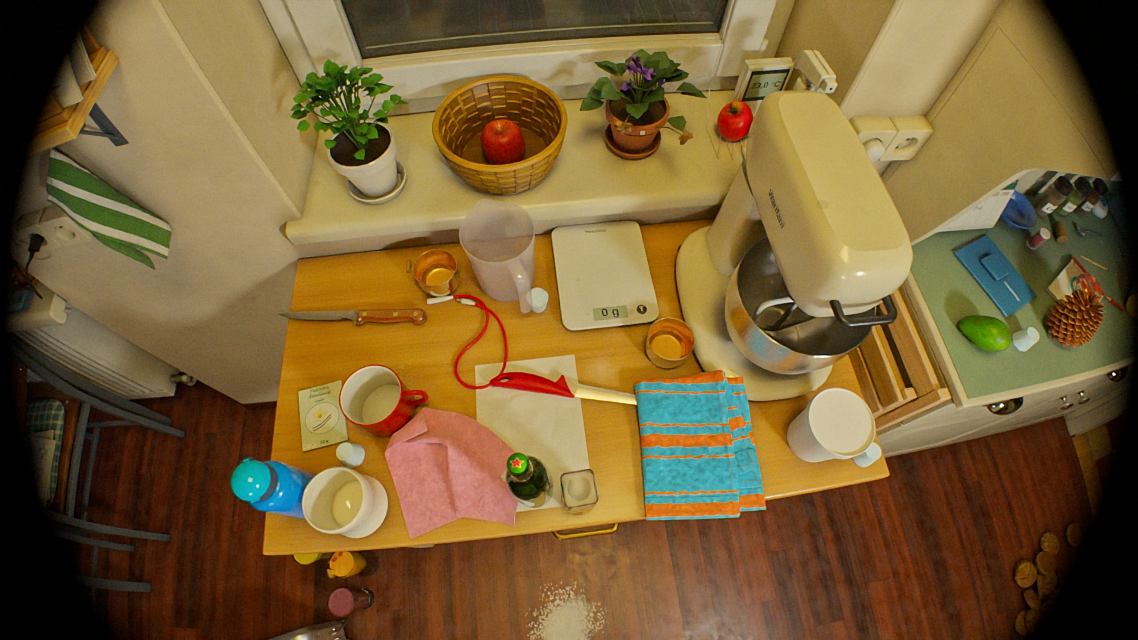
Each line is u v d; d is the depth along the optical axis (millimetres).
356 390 745
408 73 830
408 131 914
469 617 1351
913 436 1110
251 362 1298
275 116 742
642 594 1384
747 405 764
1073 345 757
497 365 816
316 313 849
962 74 668
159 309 1001
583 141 903
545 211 841
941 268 866
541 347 832
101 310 968
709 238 877
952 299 835
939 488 1510
